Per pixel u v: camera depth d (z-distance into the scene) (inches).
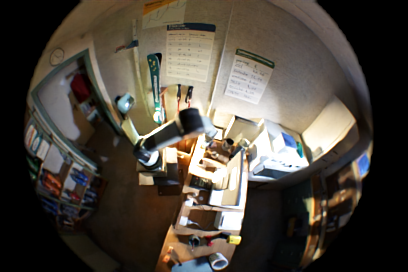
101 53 25.55
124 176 57.06
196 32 20.25
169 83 36.64
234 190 16.98
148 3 10.80
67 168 17.85
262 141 32.92
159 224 41.44
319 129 22.06
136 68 31.92
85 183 28.74
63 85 21.28
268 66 22.00
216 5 11.94
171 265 9.68
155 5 12.04
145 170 23.18
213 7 12.69
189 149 69.80
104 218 30.41
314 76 14.99
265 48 18.22
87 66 24.70
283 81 23.16
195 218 22.93
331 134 14.60
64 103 28.23
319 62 10.16
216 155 36.25
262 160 29.30
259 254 23.34
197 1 11.49
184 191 28.37
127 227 33.45
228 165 26.70
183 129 12.95
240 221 19.22
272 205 52.00
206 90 35.54
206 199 27.34
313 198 23.53
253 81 27.63
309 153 26.14
